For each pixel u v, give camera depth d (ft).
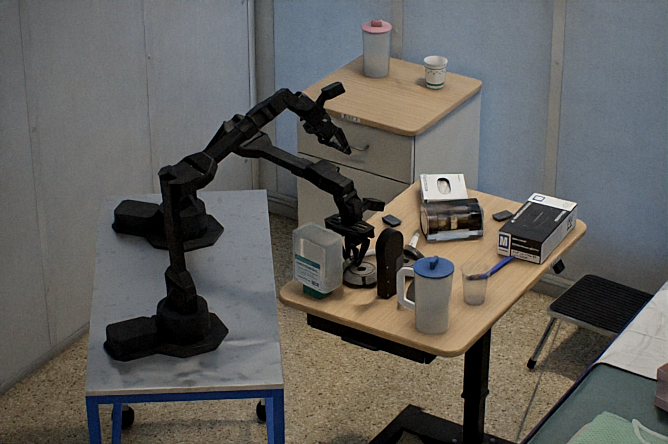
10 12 16.513
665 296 14.989
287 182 21.062
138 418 17.605
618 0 17.604
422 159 18.074
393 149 17.951
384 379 18.217
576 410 13.539
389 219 15.476
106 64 18.056
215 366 13.772
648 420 13.411
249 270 15.065
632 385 13.833
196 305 13.944
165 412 17.699
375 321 14.082
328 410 17.732
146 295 14.707
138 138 18.902
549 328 18.106
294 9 19.888
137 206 15.705
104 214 15.943
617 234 18.831
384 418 17.606
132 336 13.826
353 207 14.322
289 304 14.381
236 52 20.115
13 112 16.960
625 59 17.858
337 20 19.631
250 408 17.764
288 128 20.693
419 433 16.960
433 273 13.638
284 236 20.854
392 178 18.120
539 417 17.599
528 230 14.920
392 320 14.094
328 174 14.364
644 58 17.732
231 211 15.985
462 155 18.853
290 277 20.027
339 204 14.332
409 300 13.995
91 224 18.579
